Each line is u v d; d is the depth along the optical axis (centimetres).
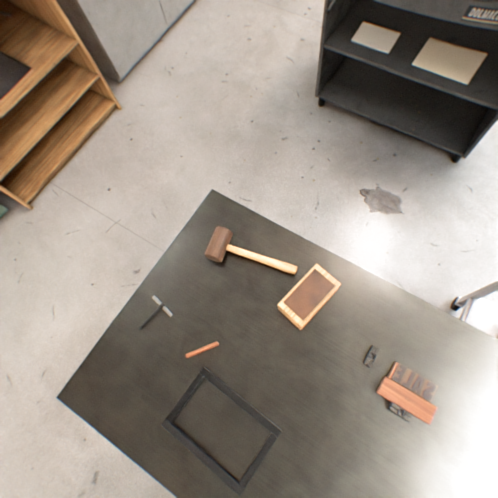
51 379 177.9
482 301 152.4
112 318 186.4
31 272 199.8
